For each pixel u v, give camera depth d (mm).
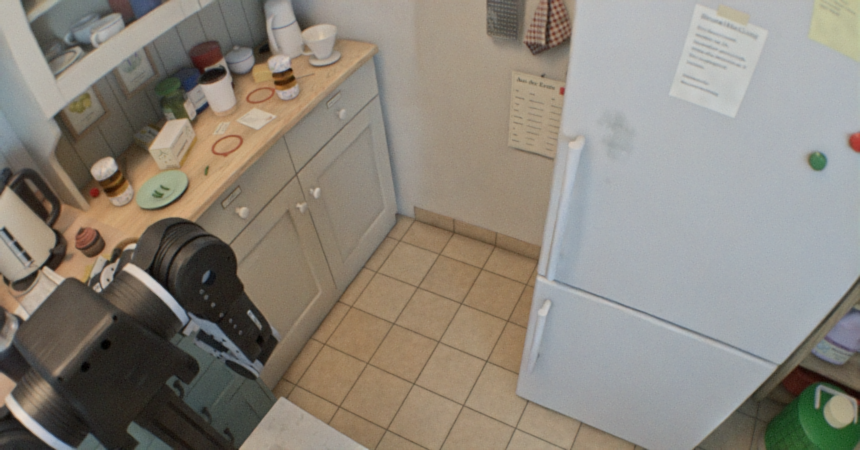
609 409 1470
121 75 1187
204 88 1267
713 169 724
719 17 537
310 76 1432
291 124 1319
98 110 1173
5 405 452
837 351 1328
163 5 969
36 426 435
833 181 617
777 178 672
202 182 1189
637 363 1225
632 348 1188
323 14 1555
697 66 609
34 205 1019
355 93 1550
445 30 1417
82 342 439
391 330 1923
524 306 1941
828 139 575
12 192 867
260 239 1424
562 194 850
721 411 1202
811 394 1323
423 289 2020
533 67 1388
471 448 1648
